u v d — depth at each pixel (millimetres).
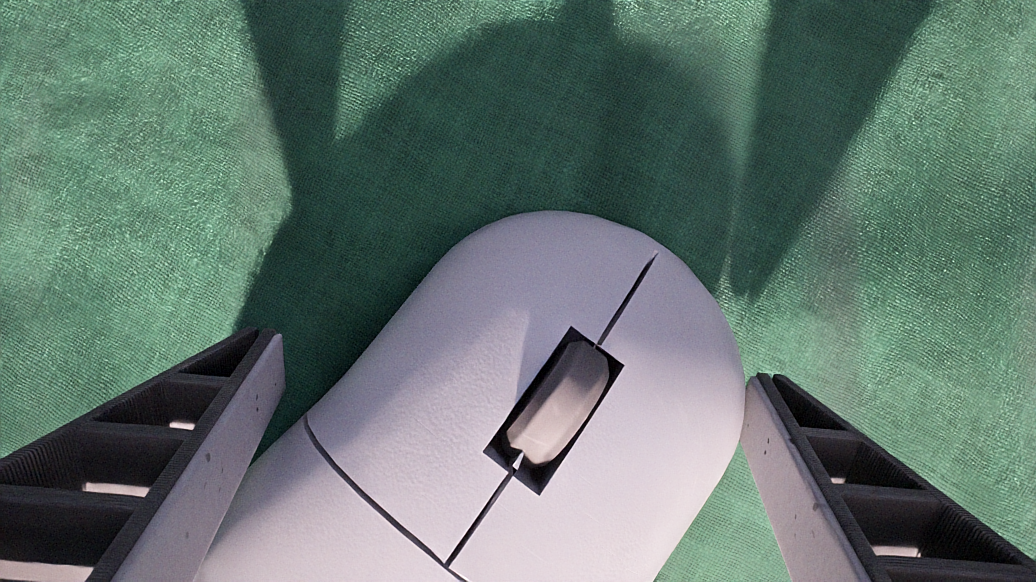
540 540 88
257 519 93
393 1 128
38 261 127
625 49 127
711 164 126
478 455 90
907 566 74
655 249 109
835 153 126
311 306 126
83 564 74
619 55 127
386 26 127
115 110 127
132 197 127
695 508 98
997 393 125
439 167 127
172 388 91
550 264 102
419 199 127
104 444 81
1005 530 124
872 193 126
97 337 127
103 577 63
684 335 101
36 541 73
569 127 127
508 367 94
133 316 127
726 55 127
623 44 127
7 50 128
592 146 127
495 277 101
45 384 126
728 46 127
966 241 126
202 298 127
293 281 126
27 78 128
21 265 127
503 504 89
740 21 127
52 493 71
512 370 94
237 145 127
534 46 127
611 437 93
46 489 72
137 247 127
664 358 98
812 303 126
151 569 69
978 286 125
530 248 104
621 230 110
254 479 97
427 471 90
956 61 126
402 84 127
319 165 127
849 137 126
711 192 126
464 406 92
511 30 127
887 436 125
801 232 126
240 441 91
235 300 126
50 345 127
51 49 128
